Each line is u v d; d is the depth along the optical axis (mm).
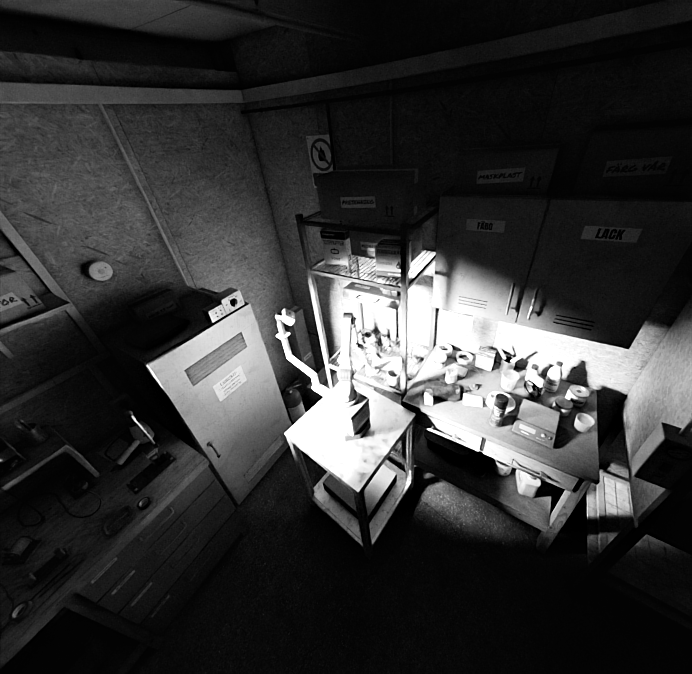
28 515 1426
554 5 1098
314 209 2129
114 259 1577
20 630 1102
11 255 1285
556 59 1159
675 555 1582
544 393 1739
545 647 1558
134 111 1512
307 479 1990
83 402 1604
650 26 996
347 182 1388
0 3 1178
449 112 1414
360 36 1335
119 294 1632
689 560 1563
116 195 1524
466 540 1938
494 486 1889
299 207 2193
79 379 1565
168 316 1663
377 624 1664
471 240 1377
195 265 1943
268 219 2352
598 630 1595
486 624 1634
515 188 1213
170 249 1759
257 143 2094
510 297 1376
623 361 1585
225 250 2099
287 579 1852
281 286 2646
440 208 1376
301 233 1604
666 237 1040
